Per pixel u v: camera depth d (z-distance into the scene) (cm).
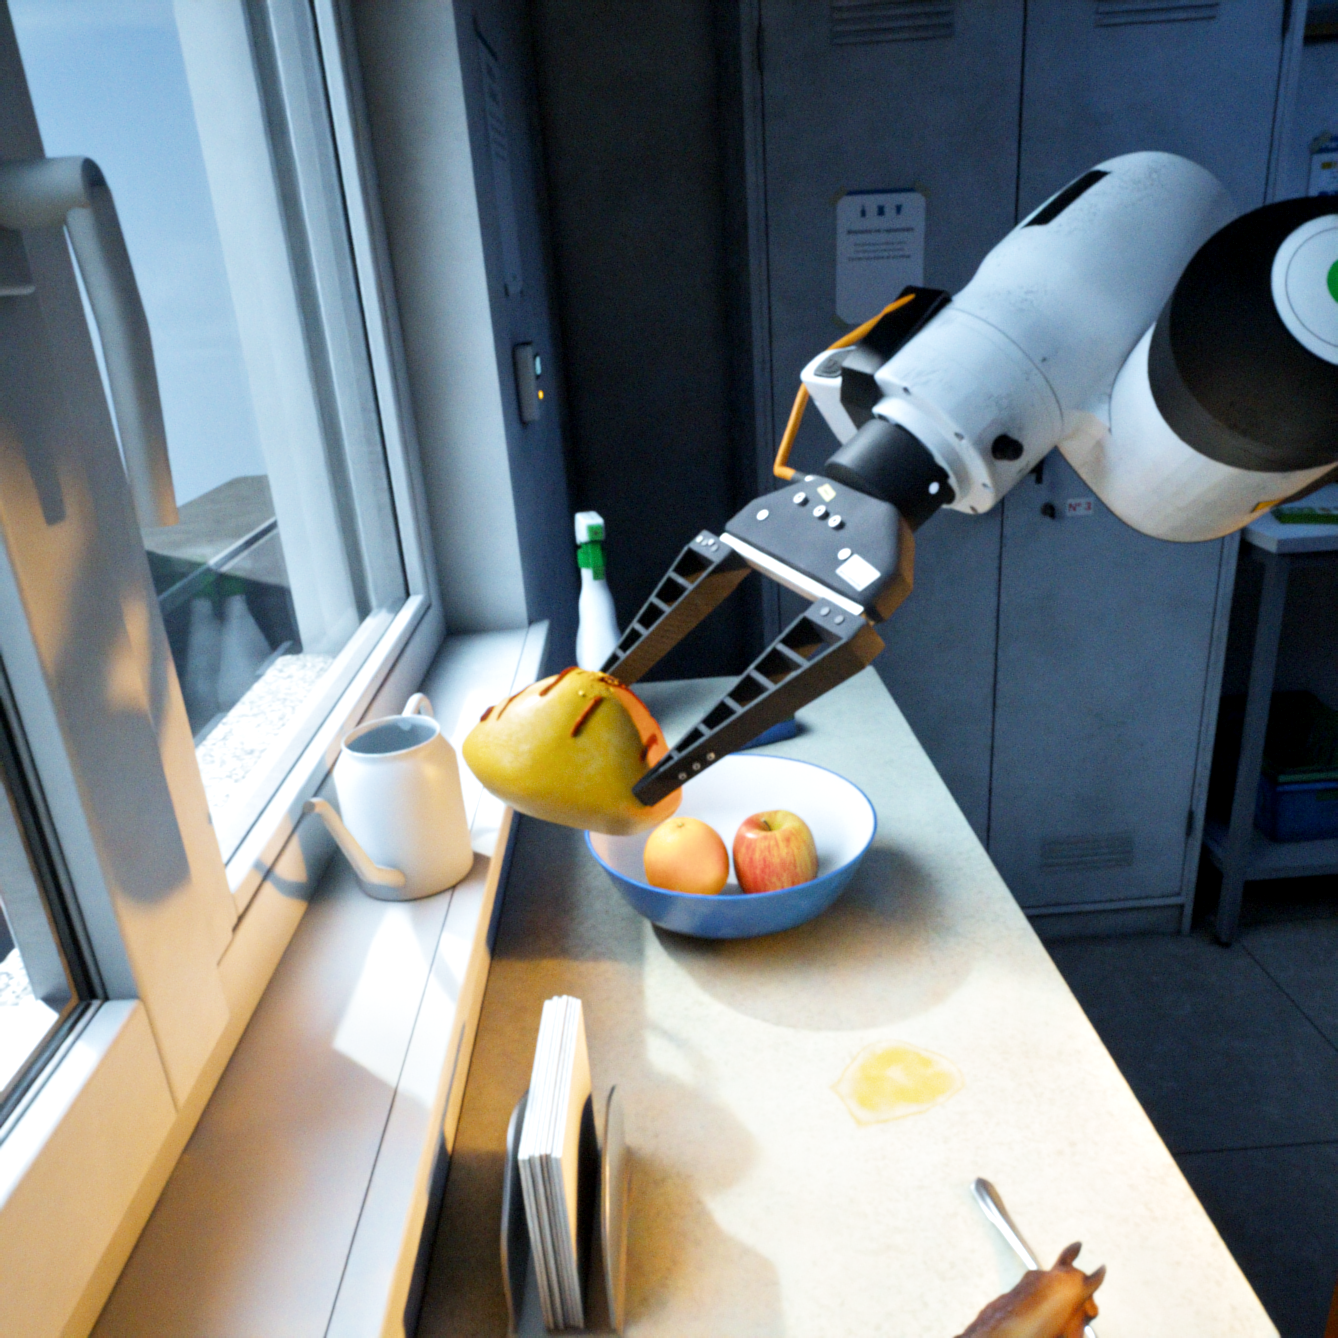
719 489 240.8
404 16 106.9
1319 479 44.9
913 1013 78.0
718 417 235.0
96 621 45.3
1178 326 39.8
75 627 43.6
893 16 165.2
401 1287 46.8
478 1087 74.0
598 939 89.5
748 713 44.2
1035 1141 66.1
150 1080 46.9
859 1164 65.4
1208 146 173.1
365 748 77.7
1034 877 222.0
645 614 54.1
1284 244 37.6
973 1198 62.5
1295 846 223.4
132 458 41.4
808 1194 63.6
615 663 53.4
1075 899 224.2
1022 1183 63.2
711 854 89.3
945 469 48.7
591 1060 75.7
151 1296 45.9
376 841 72.4
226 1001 59.9
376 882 68.9
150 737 49.3
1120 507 50.8
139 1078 46.0
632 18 207.2
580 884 97.7
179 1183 51.7
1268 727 252.1
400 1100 56.0
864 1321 55.8
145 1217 49.4
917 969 82.8
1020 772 213.1
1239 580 252.2
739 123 176.4
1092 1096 69.3
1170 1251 58.3
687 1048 76.2
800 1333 55.4
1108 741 211.2
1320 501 211.3
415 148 111.2
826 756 119.1
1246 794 210.2
